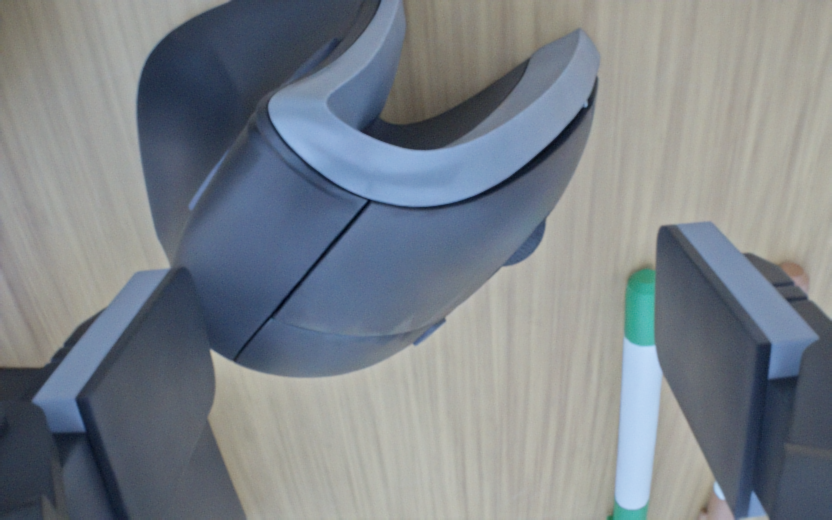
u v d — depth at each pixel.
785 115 0.168
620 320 0.208
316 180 0.111
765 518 0.266
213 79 0.151
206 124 0.152
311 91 0.113
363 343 0.153
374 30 0.131
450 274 0.133
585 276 0.199
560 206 0.186
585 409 0.230
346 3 0.145
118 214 0.191
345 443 0.243
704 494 0.256
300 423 0.237
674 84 0.165
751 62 0.160
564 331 0.211
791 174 0.177
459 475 0.251
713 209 0.185
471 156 0.117
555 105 0.131
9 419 0.069
